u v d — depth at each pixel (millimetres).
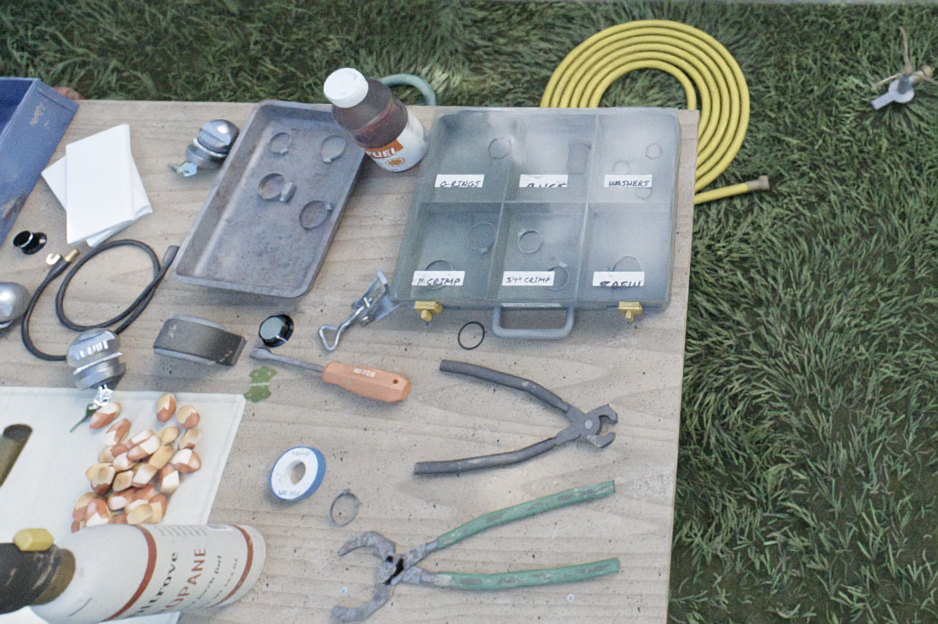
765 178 1819
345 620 813
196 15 2129
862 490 1507
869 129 1897
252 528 859
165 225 1056
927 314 1681
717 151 1871
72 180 1067
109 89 2009
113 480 889
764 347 1650
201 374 954
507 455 890
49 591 612
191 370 956
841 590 1422
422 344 969
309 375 951
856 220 1795
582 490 870
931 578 1430
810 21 2091
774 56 2016
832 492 1497
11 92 1119
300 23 2111
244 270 1019
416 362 958
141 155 1112
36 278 1019
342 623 820
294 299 1001
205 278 1010
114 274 1021
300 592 834
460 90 1993
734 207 1816
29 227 1057
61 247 1041
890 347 1640
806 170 1850
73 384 949
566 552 851
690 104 1939
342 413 928
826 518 1483
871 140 1902
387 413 928
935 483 1511
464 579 828
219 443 912
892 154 1882
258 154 1106
